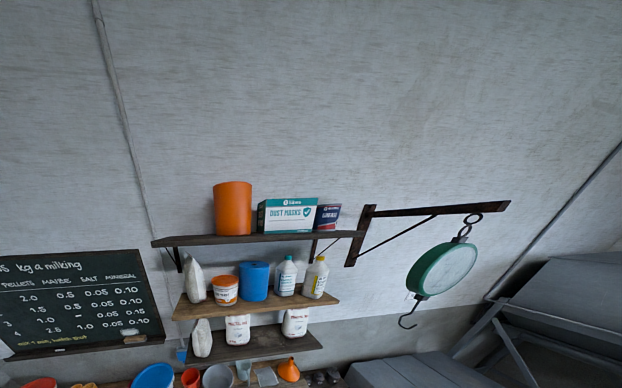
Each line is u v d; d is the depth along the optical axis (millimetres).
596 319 843
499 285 1148
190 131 535
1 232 596
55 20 402
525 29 529
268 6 437
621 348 816
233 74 487
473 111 618
